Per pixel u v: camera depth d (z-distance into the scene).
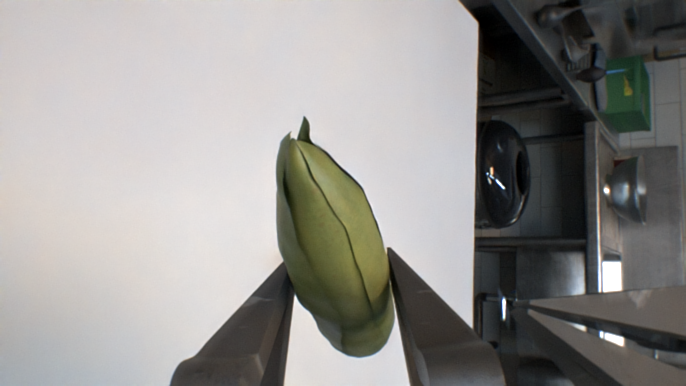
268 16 0.624
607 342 0.176
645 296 0.179
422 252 0.911
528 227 2.851
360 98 0.775
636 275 2.515
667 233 2.474
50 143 0.416
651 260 2.492
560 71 1.763
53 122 0.418
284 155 0.133
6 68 0.393
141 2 0.487
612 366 0.173
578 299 0.181
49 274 0.411
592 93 2.154
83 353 0.430
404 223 0.864
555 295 2.210
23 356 0.394
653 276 2.479
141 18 0.486
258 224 0.595
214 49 0.555
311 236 0.152
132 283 0.467
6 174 0.390
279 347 0.200
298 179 0.136
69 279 0.423
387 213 0.822
